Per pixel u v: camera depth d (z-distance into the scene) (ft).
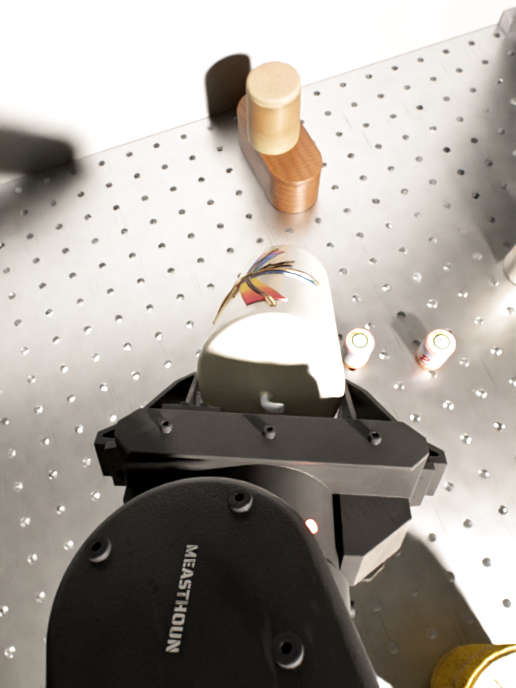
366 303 2.694
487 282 2.693
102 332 2.728
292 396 0.785
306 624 0.338
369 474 0.670
